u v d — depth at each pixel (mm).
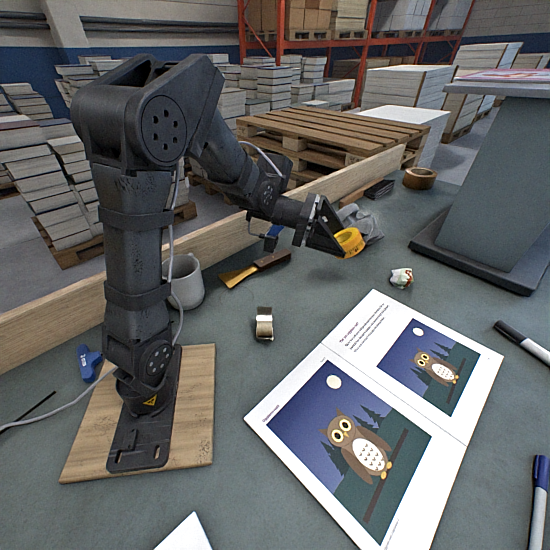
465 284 622
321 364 469
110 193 260
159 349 341
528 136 491
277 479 350
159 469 354
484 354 470
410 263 685
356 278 645
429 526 312
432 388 430
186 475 355
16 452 381
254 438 388
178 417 401
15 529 322
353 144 1602
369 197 960
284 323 547
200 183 3355
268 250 612
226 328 539
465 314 555
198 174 3193
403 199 960
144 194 262
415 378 444
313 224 519
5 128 1606
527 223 543
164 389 396
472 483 345
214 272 671
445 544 305
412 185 1019
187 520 314
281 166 518
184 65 244
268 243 599
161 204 286
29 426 406
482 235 607
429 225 766
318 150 1995
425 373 449
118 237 277
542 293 597
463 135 4858
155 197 274
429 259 696
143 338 320
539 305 570
